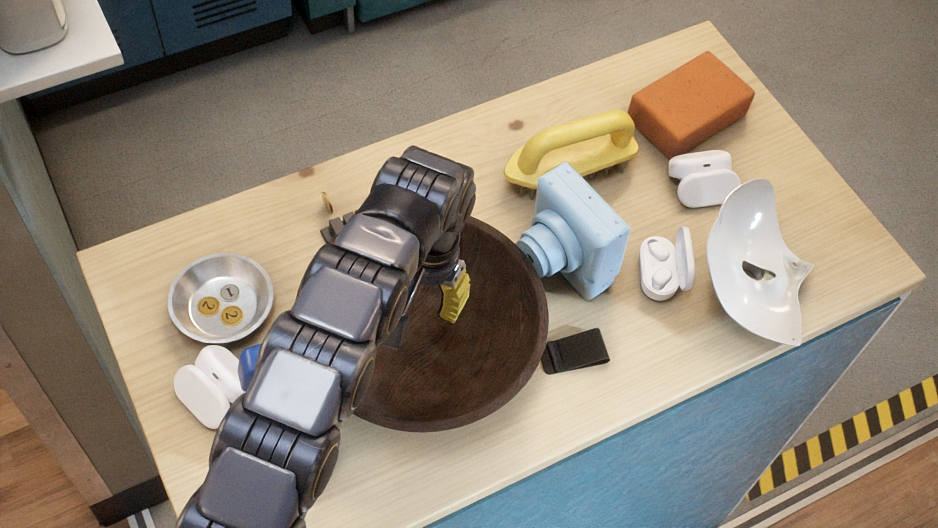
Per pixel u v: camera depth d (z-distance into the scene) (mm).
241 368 853
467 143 1260
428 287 1131
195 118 2401
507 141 1265
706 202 1219
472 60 2536
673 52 1354
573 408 1085
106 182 2296
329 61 2512
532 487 1092
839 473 2021
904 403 2109
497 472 1044
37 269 1261
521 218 1206
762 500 1988
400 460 1046
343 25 2575
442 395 1060
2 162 1119
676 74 1274
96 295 1127
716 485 1564
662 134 1242
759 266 1154
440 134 1265
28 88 1052
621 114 1188
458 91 2482
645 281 1145
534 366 1028
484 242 1114
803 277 1152
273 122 2406
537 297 1069
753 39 2617
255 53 2513
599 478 1196
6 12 1012
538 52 2560
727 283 1126
